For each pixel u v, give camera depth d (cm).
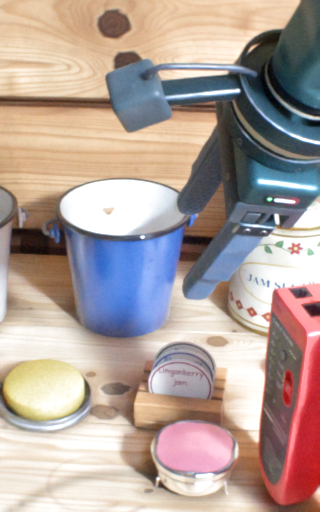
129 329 75.0
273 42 43.4
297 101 40.7
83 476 60.3
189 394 64.8
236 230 46.9
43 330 76.0
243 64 41.4
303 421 52.5
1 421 65.1
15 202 73.9
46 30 78.6
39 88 81.4
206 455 58.2
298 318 50.3
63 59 80.0
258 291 74.7
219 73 80.1
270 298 74.4
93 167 85.2
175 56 79.5
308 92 39.6
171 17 77.7
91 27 78.4
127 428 65.0
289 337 51.5
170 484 58.2
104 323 74.9
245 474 60.9
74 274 74.2
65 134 83.6
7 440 63.2
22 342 74.3
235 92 41.2
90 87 81.2
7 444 62.8
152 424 64.7
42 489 58.9
